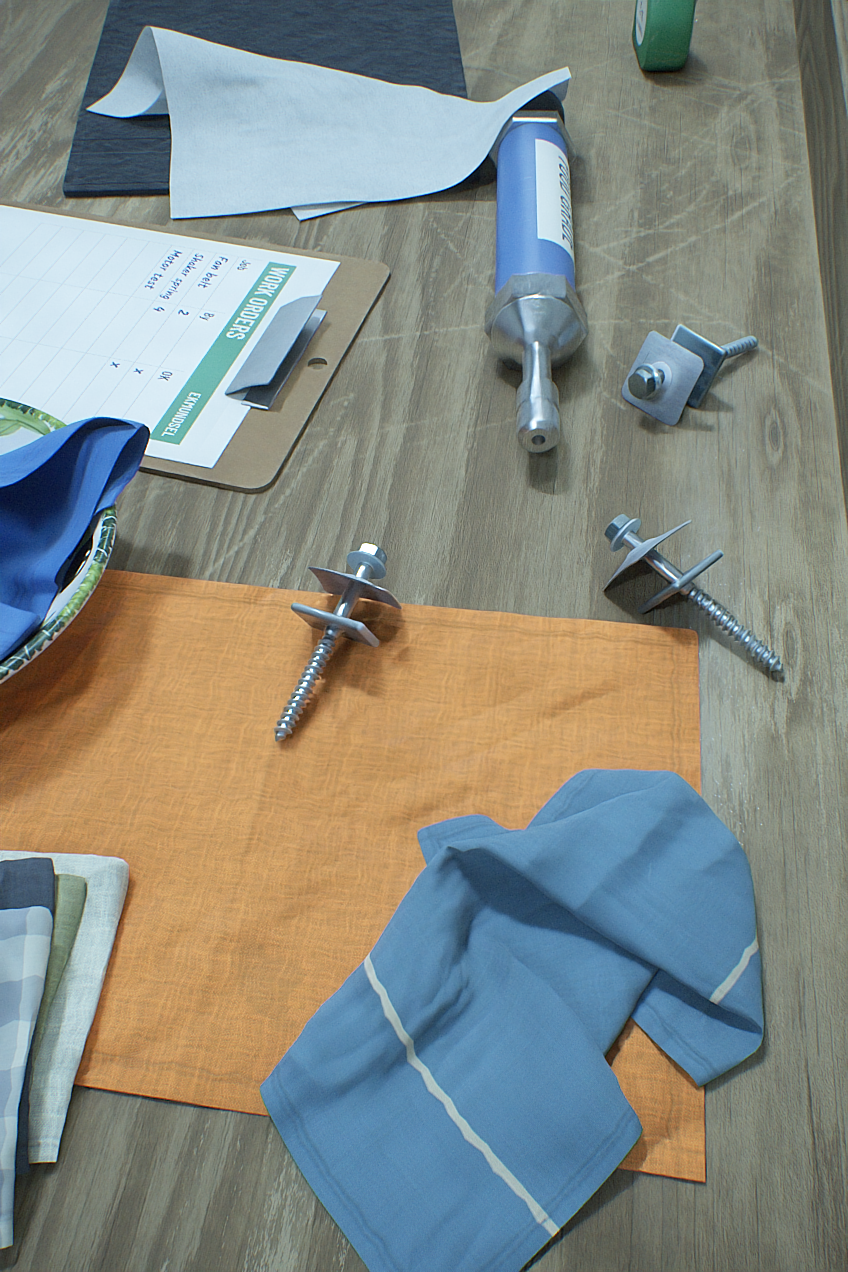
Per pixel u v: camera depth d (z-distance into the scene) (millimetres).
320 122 874
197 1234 401
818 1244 398
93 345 718
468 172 825
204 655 562
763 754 526
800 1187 410
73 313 739
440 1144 414
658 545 611
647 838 459
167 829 500
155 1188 410
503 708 542
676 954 443
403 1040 429
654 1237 400
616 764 520
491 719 538
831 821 504
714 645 567
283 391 690
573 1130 408
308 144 865
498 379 701
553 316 667
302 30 999
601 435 668
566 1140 408
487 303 752
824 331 730
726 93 932
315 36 991
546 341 668
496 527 620
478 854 467
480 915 469
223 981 456
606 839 459
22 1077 409
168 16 1017
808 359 712
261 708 541
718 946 445
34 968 431
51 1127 416
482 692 548
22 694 548
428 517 626
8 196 838
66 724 536
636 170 857
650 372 655
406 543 613
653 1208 405
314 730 534
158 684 551
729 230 805
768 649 565
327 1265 395
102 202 833
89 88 932
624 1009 439
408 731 534
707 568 559
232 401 683
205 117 877
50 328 729
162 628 573
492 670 556
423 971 437
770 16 1022
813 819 504
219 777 517
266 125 873
